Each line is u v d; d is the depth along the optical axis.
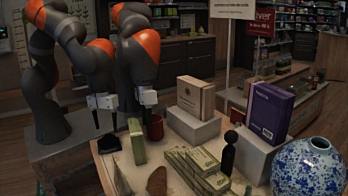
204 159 0.533
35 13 0.672
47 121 0.935
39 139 0.930
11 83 2.211
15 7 2.039
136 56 0.656
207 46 3.345
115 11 0.917
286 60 1.893
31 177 1.336
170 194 0.557
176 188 0.582
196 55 3.265
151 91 0.678
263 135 0.574
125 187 0.488
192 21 3.564
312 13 4.687
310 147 0.400
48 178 1.181
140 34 0.672
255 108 0.600
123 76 1.298
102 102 0.717
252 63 4.257
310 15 5.002
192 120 0.823
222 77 3.912
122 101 1.336
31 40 0.783
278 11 4.391
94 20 2.677
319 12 4.596
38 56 0.816
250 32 1.673
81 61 0.632
